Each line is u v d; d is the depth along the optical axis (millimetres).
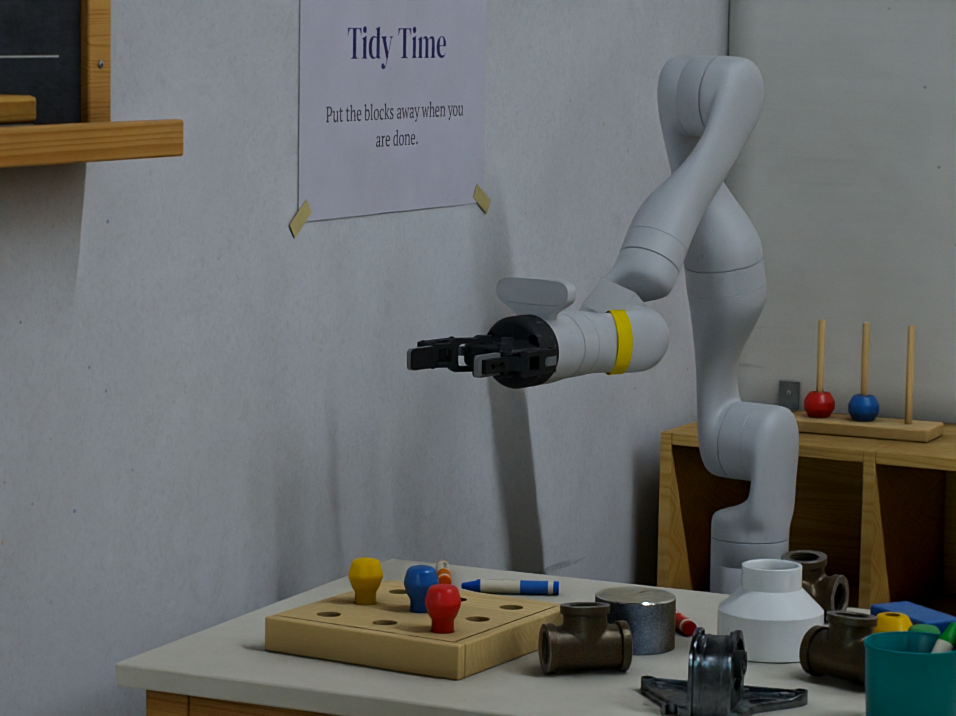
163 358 2741
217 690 2476
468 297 3302
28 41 2484
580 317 2929
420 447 3223
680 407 3888
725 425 3249
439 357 2859
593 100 3567
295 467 2978
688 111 3109
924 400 3862
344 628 2529
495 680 2476
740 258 3165
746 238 3171
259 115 2864
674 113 3122
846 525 3923
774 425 3228
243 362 2871
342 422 3060
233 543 2879
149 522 2739
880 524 3618
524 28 3381
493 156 3333
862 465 3903
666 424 3849
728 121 3081
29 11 2482
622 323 2959
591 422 3632
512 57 3358
